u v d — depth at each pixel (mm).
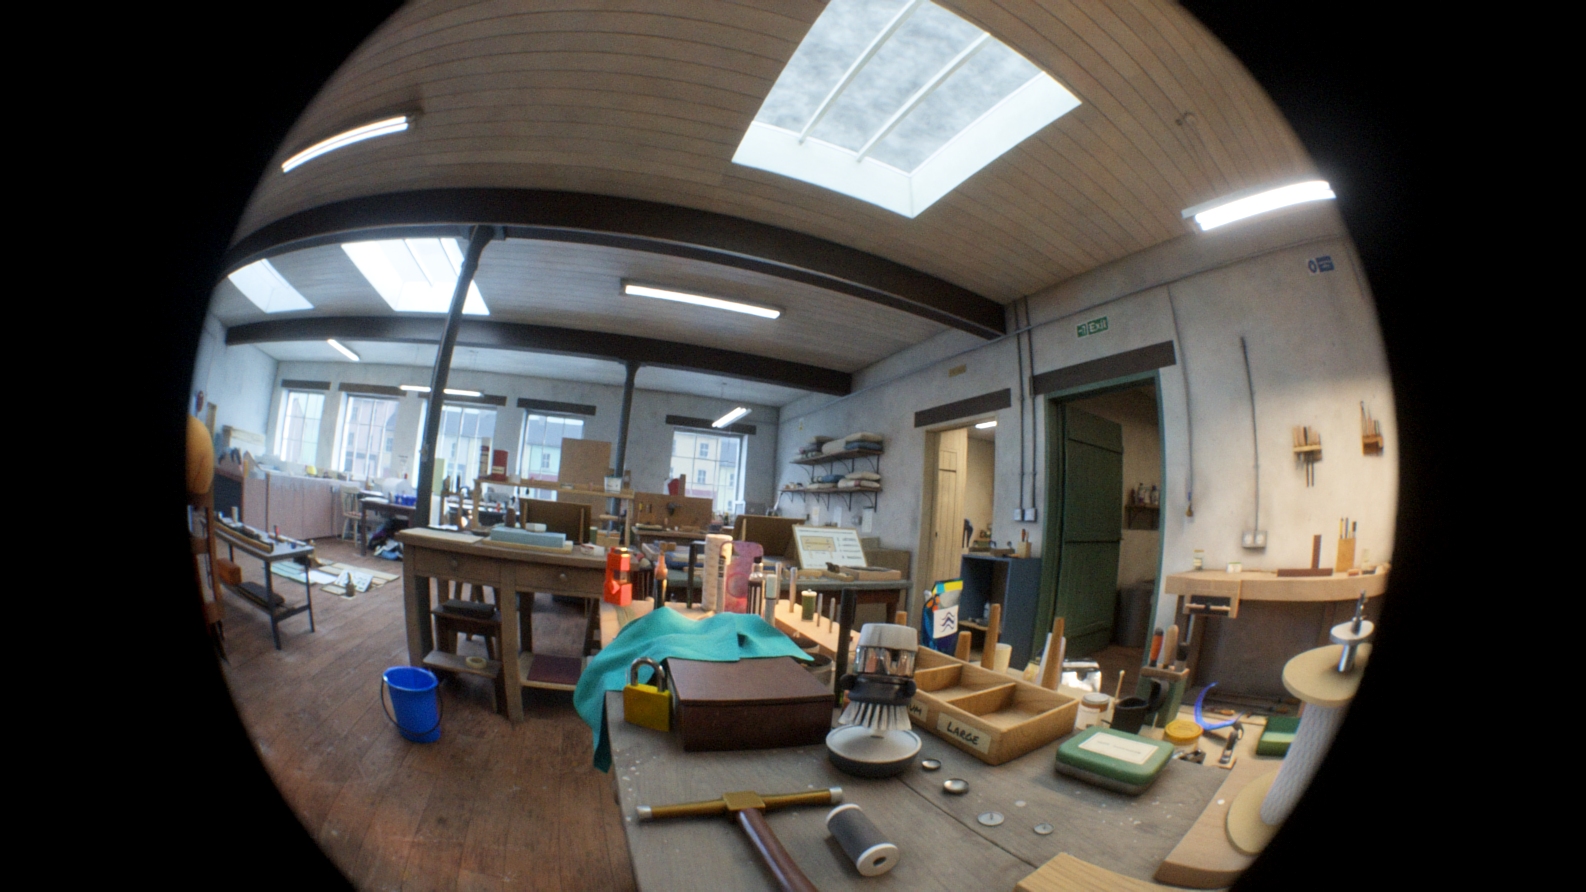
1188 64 710
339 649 1655
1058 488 3315
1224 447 1901
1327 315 1003
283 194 1091
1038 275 3178
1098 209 2170
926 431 4819
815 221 2934
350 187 1640
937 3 1055
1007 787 305
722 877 202
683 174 2437
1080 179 1960
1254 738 485
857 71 1833
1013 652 3114
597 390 7615
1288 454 1435
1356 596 582
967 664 569
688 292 4098
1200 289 1995
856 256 3252
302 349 4518
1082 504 3406
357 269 2808
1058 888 141
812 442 6638
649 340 5418
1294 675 125
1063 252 2777
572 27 1147
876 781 339
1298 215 989
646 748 366
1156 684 775
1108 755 283
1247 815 103
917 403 4976
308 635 1563
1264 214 909
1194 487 2102
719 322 4887
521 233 2499
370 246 2887
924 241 3028
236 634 813
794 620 920
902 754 350
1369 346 608
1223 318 1853
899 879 202
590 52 1346
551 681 1951
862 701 365
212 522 430
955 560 6036
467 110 1487
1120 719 763
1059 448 3344
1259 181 1115
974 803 288
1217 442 1952
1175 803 197
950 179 2392
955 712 410
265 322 2956
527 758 1476
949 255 3161
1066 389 3165
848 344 5303
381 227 1920
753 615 666
